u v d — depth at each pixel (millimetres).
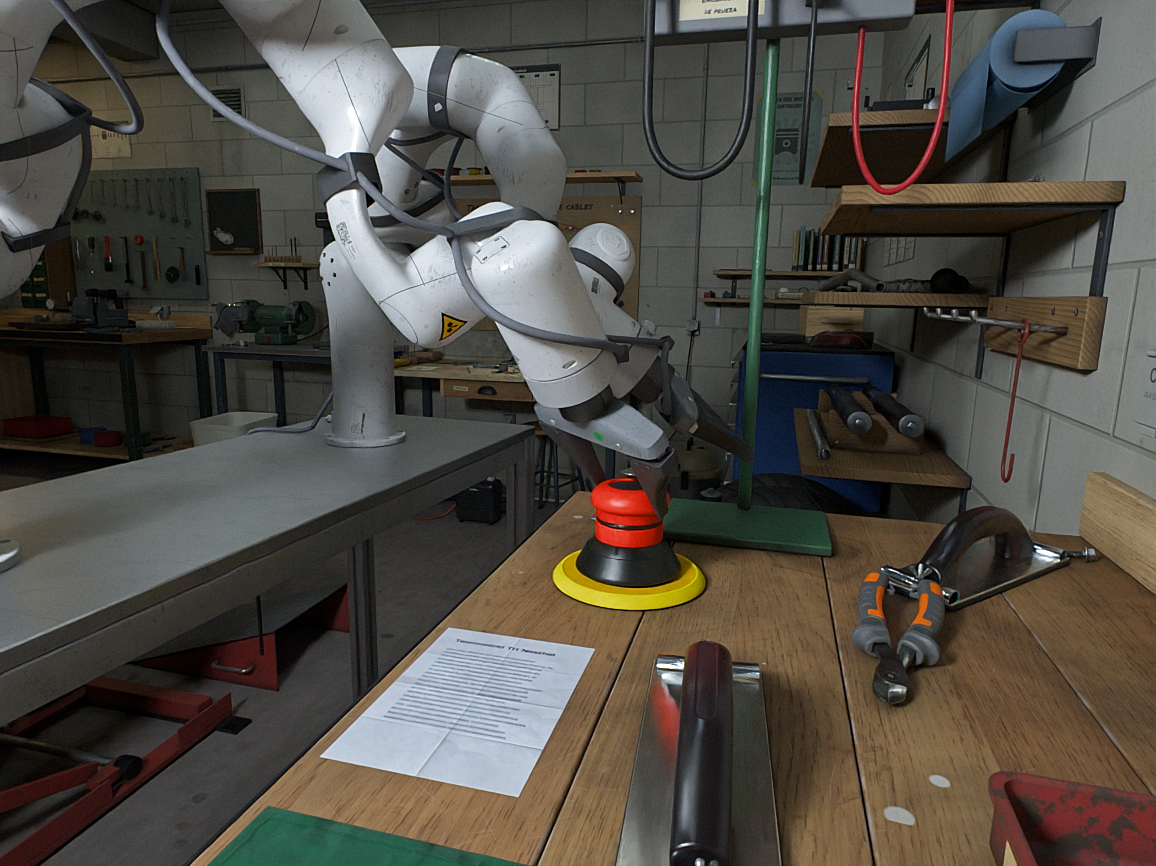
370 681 1510
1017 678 539
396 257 1111
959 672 546
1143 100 828
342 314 1082
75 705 1990
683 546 809
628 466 3858
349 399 1106
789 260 3533
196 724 1836
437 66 773
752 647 579
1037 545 785
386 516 891
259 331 4381
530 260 502
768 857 351
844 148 1558
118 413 4771
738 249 3585
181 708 1934
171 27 4172
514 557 765
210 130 4225
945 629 618
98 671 544
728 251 3599
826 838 375
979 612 653
